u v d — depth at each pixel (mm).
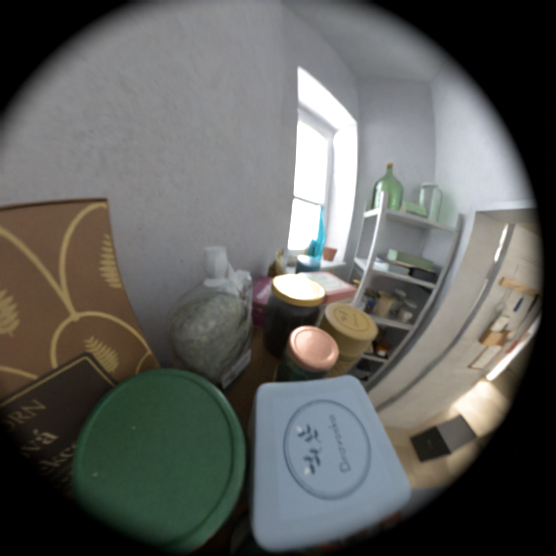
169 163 119
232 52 91
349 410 52
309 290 181
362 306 728
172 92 77
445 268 327
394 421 522
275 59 185
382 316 586
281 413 58
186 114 106
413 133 332
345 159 652
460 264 252
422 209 360
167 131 99
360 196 681
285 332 180
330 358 90
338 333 118
